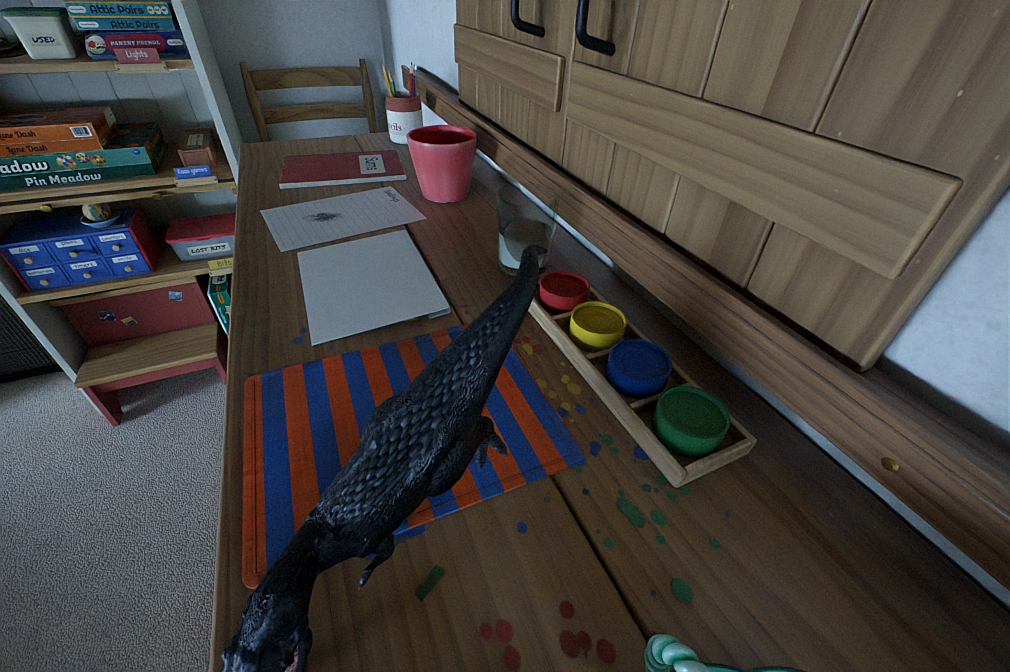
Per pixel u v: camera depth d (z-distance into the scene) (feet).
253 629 0.618
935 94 0.760
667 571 0.944
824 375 0.989
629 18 1.359
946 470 0.820
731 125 1.093
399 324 1.566
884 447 0.908
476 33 2.313
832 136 0.921
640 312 1.669
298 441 1.157
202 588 3.574
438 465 0.797
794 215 1.001
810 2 0.901
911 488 0.879
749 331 1.145
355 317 1.565
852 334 0.977
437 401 0.784
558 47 1.732
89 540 3.837
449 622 0.857
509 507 1.045
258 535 0.965
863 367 0.978
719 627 0.866
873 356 0.958
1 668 3.134
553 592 0.905
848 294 0.965
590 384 1.350
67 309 4.426
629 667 0.811
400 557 0.949
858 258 0.902
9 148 3.414
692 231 1.327
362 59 4.733
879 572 0.957
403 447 0.773
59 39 3.231
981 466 0.776
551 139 1.938
